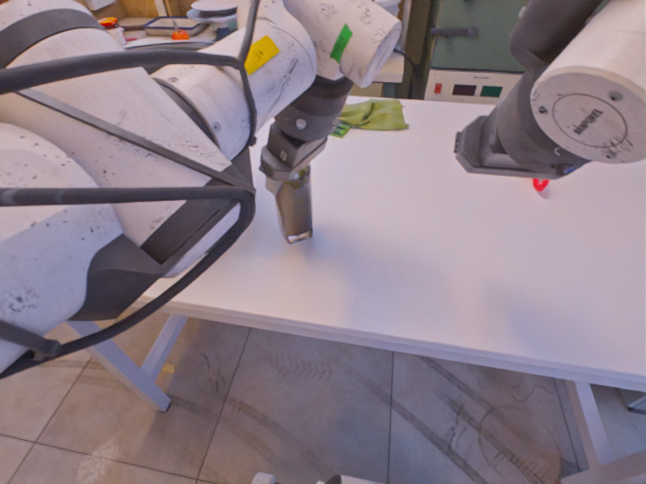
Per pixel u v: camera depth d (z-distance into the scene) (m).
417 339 0.497
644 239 0.621
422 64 1.600
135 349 1.386
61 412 1.224
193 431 1.173
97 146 0.151
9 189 0.101
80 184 0.143
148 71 0.611
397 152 0.835
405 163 0.802
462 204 0.698
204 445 1.143
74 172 0.143
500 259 0.596
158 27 1.541
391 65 1.263
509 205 0.693
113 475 1.089
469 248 0.615
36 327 0.129
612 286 0.552
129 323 0.174
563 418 1.175
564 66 0.155
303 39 0.268
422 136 0.884
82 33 0.152
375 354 1.350
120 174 0.155
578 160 0.243
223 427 1.180
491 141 0.306
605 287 0.551
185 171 0.165
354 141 0.875
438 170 0.780
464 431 1.155
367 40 0.302
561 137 0.192
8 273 0.114
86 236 0.143
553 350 0.480
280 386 1.272
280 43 0.255
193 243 0.168
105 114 0.150
